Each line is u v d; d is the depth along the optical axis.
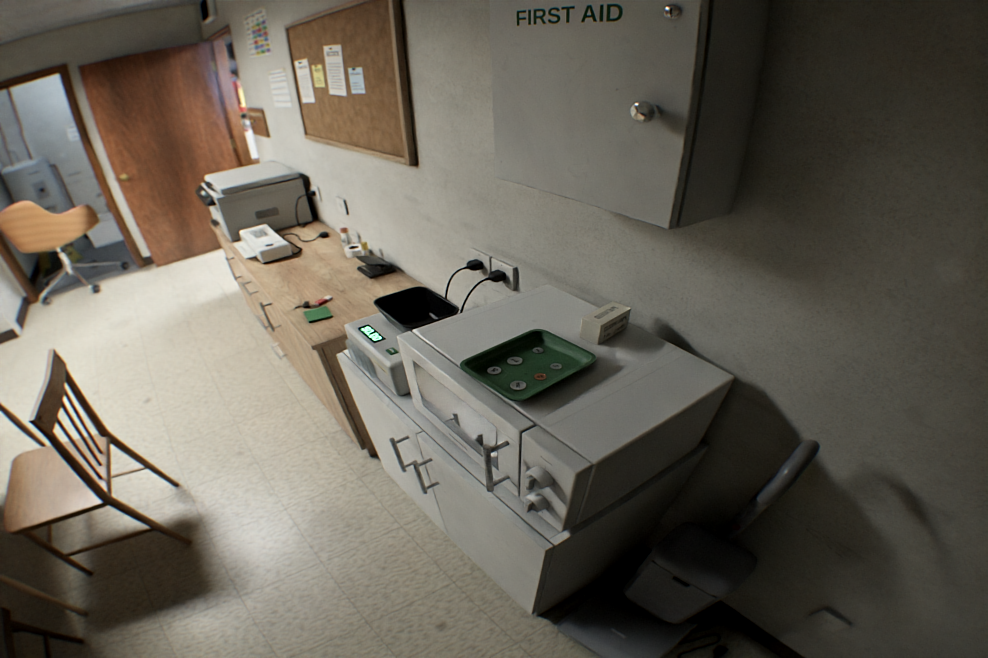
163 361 2.411
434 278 1.590
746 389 0.818
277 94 1.938
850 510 0.729
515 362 0.817
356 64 1.243
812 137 0.517
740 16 0.428
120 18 2.238
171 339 2.598
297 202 2.090
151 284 3.244
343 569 1.417
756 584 1.037
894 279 0.526
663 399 0.736
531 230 1.074
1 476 1.619
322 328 1.447
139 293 3.127
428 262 1.565
